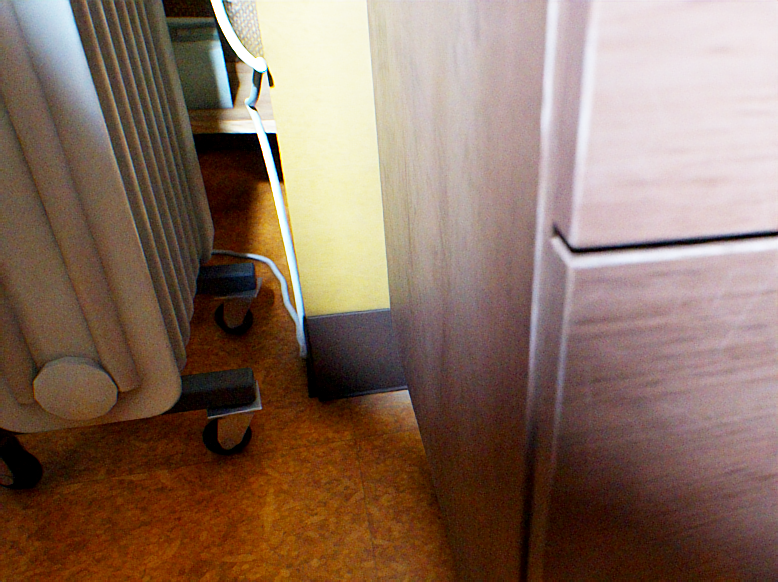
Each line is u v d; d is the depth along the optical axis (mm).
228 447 638
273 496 618
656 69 166
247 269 774
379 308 699
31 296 481
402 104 428
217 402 610
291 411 713
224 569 552
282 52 545
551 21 171
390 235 599
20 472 585
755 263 211
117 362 520
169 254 580
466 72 260
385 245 655
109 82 465
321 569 558
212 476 632
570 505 246
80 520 580
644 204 186
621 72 164
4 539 559
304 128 582
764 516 291
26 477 589
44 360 509
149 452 651
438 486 512
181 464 641
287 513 603
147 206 551
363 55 565
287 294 886
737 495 276
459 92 275
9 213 449
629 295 202
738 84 175
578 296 196
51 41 407
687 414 239
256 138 1316
